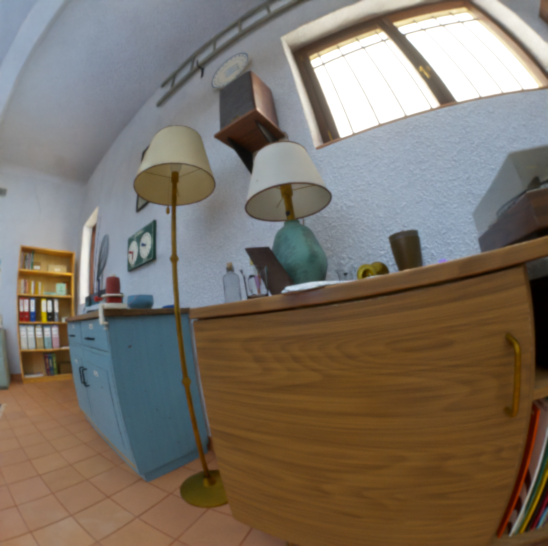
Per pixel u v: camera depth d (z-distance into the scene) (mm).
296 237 600
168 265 1346
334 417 303
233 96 890
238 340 412
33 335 2045
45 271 2350
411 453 232
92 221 2836
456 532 146
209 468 868
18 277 1987
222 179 1152
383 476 245
